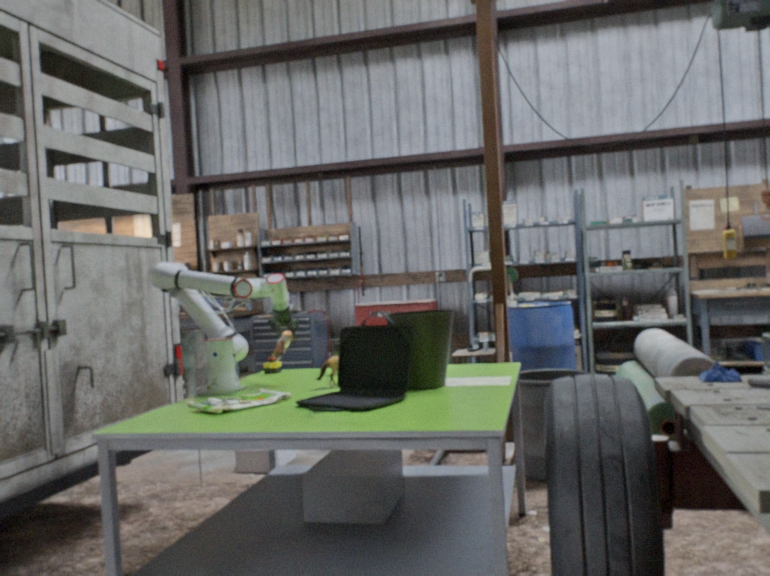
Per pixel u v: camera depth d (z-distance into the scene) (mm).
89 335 3142
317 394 2735
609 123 7178
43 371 2839
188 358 5291
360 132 7820
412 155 7481
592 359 6549
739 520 3086
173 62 8136
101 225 8404
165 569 2336
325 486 2696
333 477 2687
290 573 2244
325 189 7937
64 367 2971
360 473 2694
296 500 2998
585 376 2234
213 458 4773
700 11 6943
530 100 7367
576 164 7268
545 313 5069
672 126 7034
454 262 7603
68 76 3940
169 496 3954
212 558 2408
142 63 3656
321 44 7726
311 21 7958
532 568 2715
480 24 4467
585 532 1871
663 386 2025
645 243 7124
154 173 3745
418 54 7663
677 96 7015
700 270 7030
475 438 1958
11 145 4088
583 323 6638
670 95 7031
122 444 2215
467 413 2188
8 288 2692
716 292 6333
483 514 2687
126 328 3415
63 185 3030
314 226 7749
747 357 6572
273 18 8040
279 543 2511
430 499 2906
